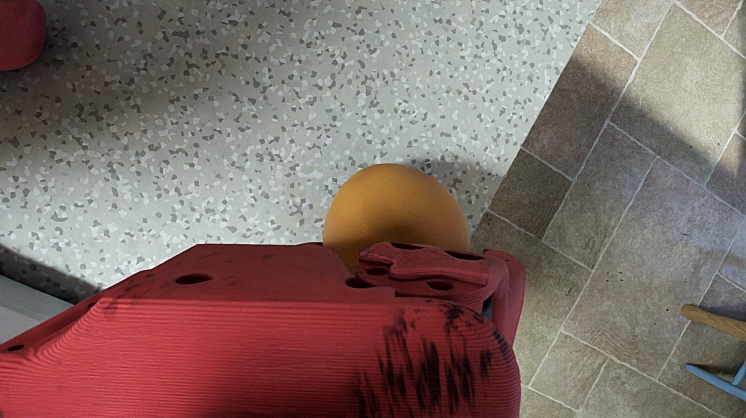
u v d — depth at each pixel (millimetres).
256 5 140
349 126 150
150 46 136
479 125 158
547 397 1230
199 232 145
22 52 117
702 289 1281
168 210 143
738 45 1211
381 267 57
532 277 1178
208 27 139
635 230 1218
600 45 1138
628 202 1204
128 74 136
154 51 137
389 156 153
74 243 139
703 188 1244
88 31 133
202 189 144
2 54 114
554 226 1173
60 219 137
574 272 1199
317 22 144
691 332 1291
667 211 1230
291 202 149
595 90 1150
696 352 1302
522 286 99
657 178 1212
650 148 1199
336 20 145
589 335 1230
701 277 1275
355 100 149
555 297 1197
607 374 1255
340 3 145
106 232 140
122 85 136
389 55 150
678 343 1287
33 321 123
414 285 50
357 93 149
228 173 145
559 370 1225
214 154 143
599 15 1129
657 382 1291
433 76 153
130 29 135
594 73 1144
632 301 1242
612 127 1170
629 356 1262
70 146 136
